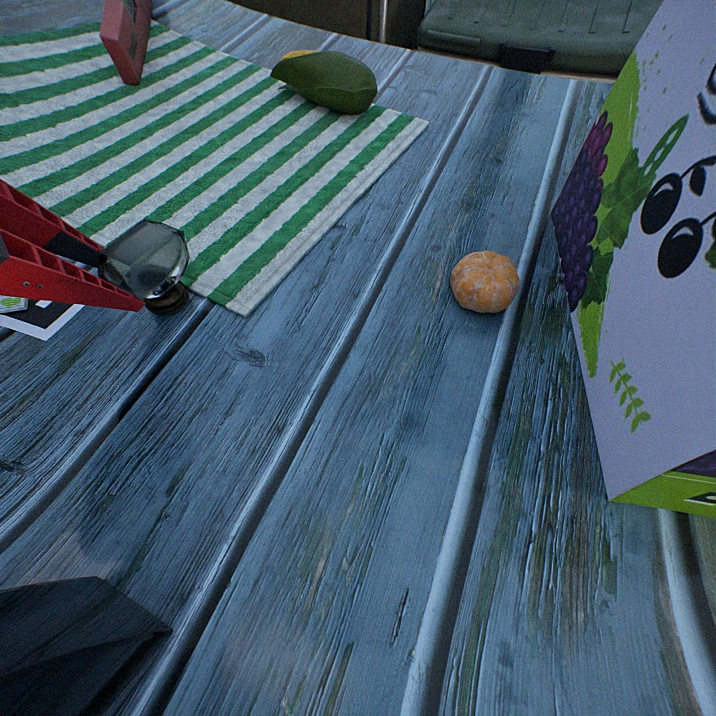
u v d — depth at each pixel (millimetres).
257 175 487
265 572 263
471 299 367
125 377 337
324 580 262
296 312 382
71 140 505
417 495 293
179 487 291
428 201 479
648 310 274
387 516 285
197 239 424
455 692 235
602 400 318
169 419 318
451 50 1061
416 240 442
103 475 293
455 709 232
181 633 245
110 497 285
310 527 279
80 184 463
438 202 479
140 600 254
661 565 276
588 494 299
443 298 398
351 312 384
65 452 302
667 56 307
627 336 294
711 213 236
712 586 273
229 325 370
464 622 253
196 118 550
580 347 363
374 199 478
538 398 341
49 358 344
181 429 314
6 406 320
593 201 370
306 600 256
